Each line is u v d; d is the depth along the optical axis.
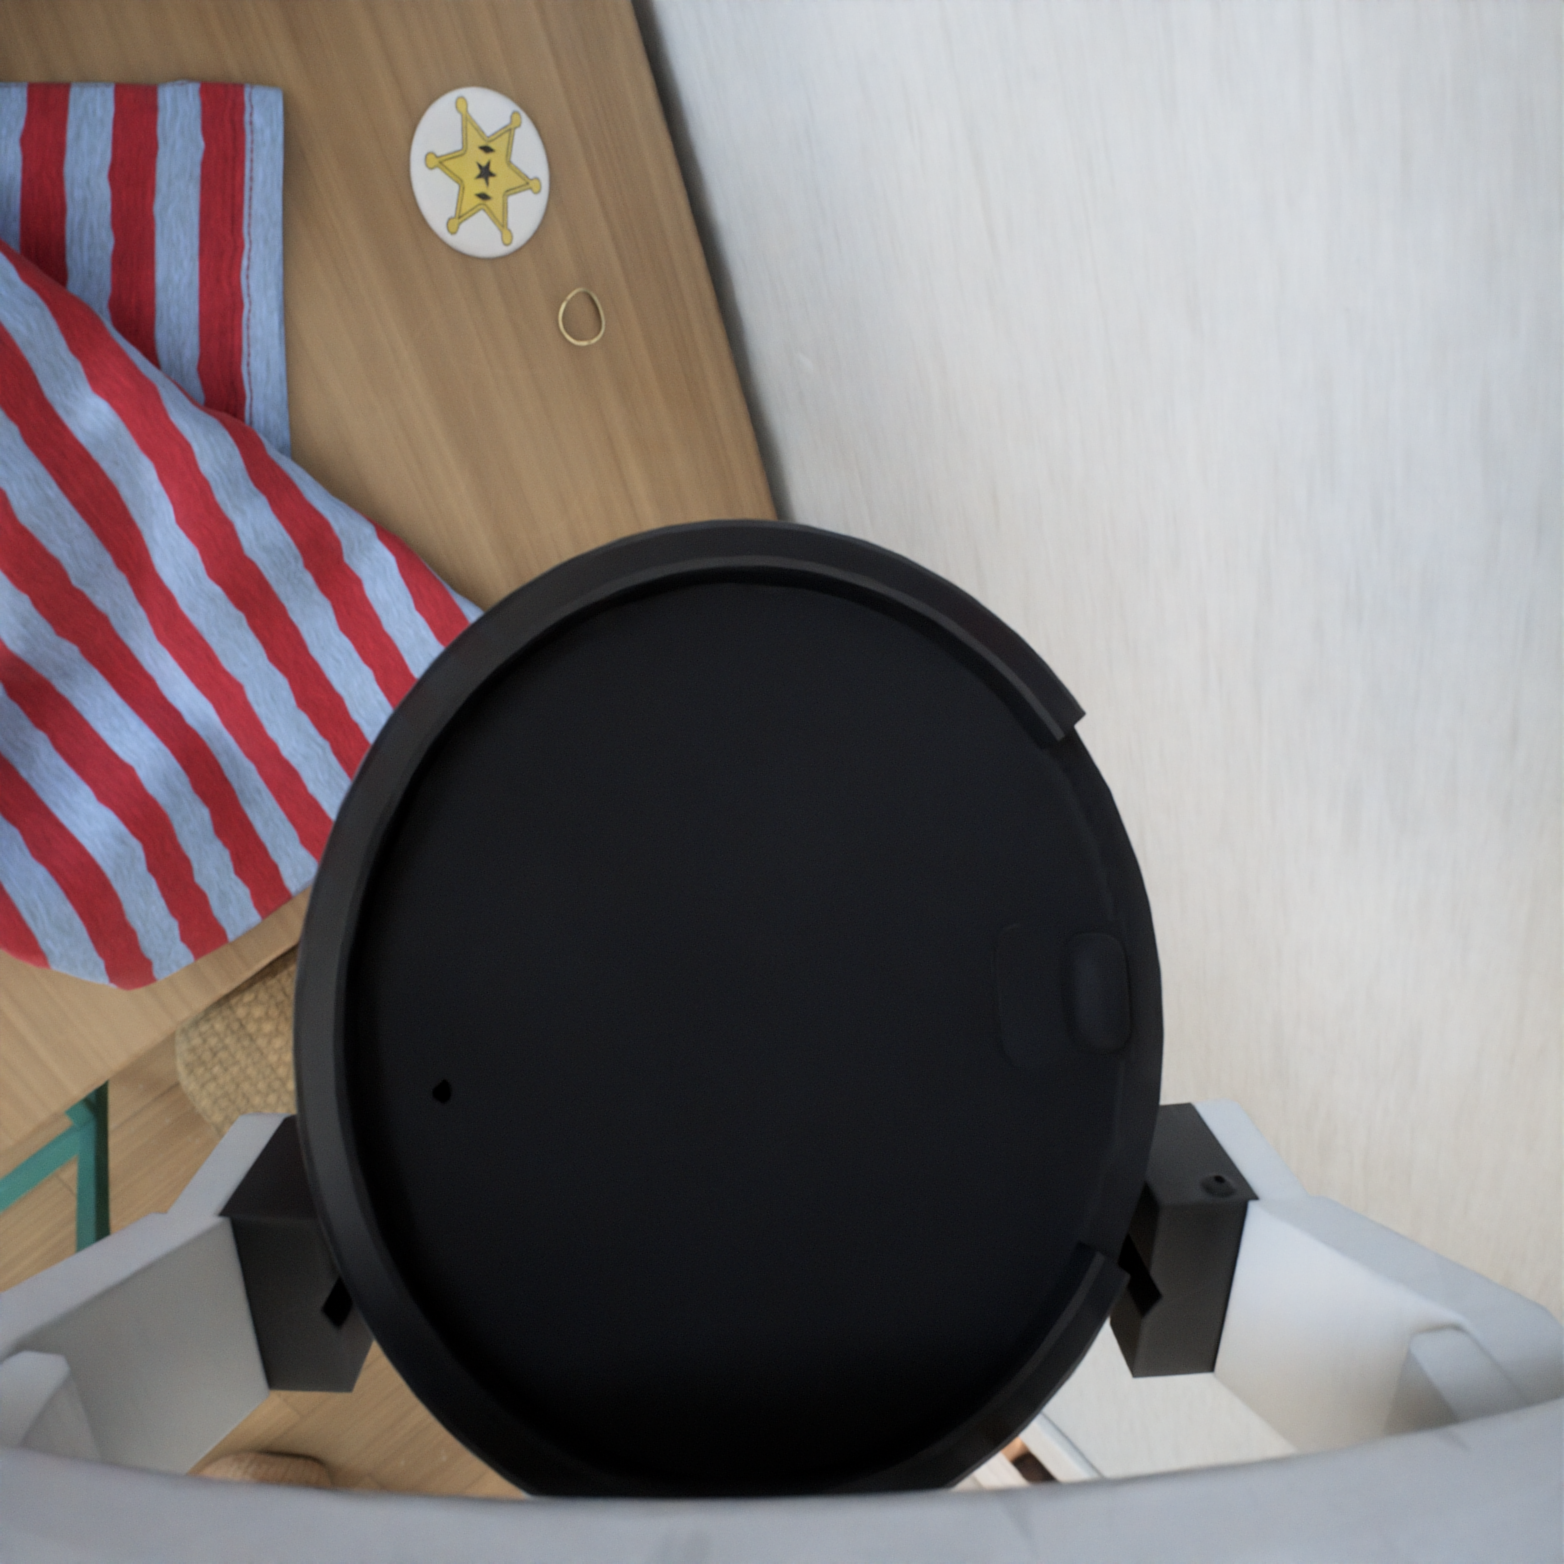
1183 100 0.233
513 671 0.080
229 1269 0.078
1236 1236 0.081
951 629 0.084
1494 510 0.218
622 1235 0.075
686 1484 0.071
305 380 0.347
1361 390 0.233
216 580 0.323
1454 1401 0.057
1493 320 0.197
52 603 0.295
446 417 0.381
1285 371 0.248
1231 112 0.224
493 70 0.351
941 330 0.350
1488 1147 0.309
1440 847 0.276
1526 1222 0.307
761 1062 0.079
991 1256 0.080
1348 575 0.261
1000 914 0.084
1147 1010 0.084
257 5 0.300
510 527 0.408
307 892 0.402
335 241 0.339
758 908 0.081
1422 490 0.231
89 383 0.281
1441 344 0.210
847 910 0.082
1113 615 0.348
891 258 0.352
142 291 0.305
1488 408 0.208
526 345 0.390
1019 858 0.086
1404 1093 0.334
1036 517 0.356
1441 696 0.254
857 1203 0.078
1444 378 0.213
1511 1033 0.281
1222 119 0.227
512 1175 0.074
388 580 0.368
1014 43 0.264
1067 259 0.289
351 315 0.350
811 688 0.085
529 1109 0.075
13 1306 0.064
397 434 0.372
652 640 0.083
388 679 0.383
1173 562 0.313
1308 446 0.253
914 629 0.087
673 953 0.079
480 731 0.079
